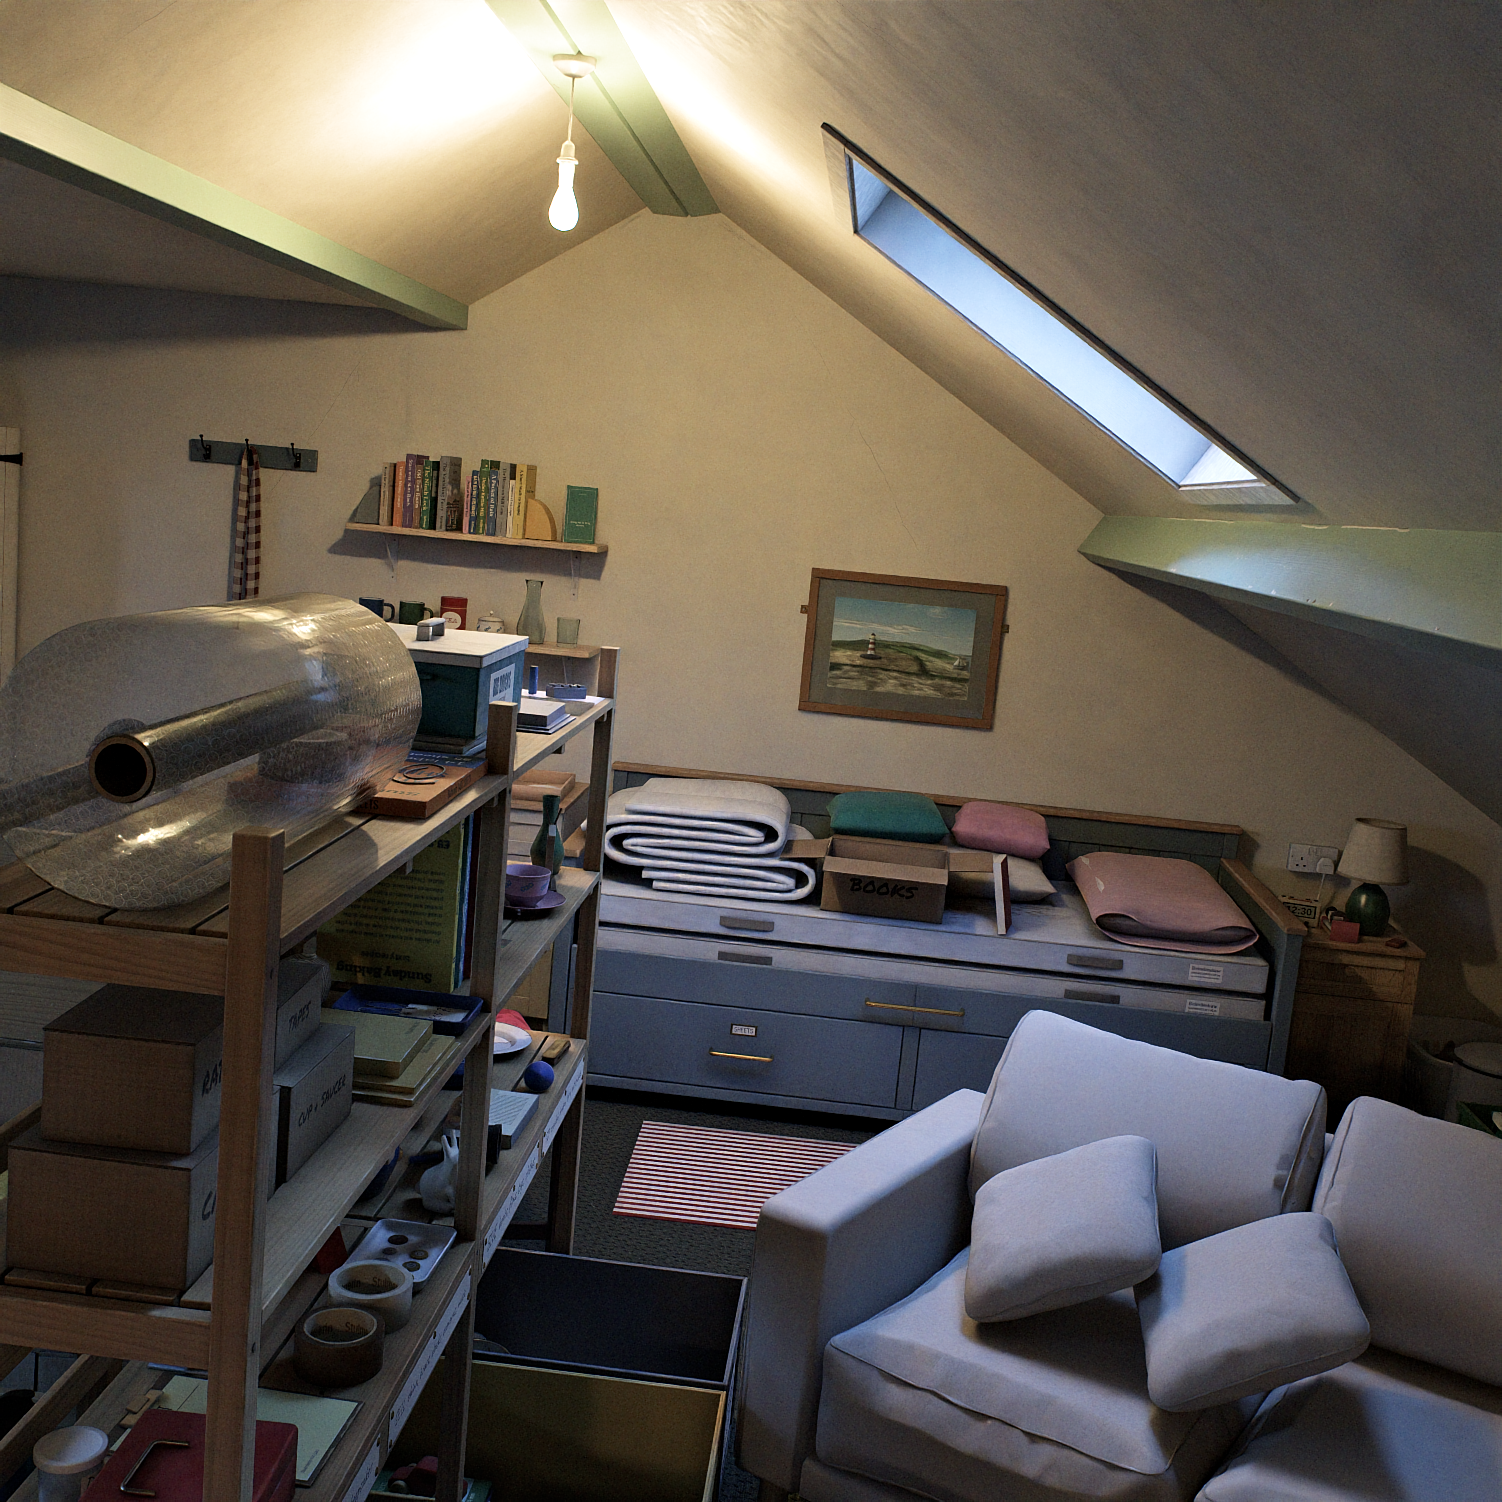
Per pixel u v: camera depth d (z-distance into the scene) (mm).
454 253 4593
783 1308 2632
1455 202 1134
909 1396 2492
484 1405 2722
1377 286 1406
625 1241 3813
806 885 4654
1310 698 5225
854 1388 2527
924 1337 2569
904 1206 2814
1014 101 1682
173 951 1309
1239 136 1315
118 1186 1386
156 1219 1387
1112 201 1762
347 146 3419
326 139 3326
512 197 4352
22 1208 1397
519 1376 2710
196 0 2528
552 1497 2737
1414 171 1136
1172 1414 2437
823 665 5320
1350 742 5235
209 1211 1428
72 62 2522
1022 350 3344
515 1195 2490
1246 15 1100
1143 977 4519
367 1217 2273
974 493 5216
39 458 5439
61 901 1374
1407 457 1857
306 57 2913
